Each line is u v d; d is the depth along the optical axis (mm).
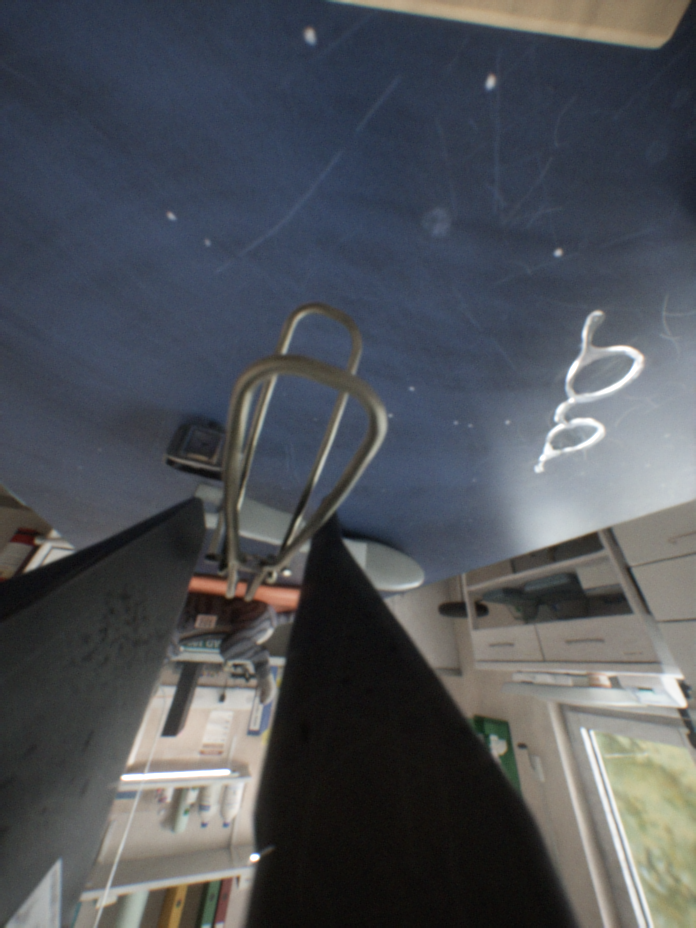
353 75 85
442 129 93
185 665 1641
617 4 69
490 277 126
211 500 238
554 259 120
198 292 137
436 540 377
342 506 311
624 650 1046
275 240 119
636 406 180
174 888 1510
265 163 101
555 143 94
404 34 80
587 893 1308
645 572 1006
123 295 140
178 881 1486
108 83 89
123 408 204
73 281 136
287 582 610
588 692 1197
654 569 987
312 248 120
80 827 54
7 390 196
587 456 222
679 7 69
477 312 138
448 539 372
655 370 159
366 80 86
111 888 1405
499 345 151
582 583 1277
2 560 1870
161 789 1648
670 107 87
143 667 68
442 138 94
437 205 108
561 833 1442
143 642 68
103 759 59
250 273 129
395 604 2308
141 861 1596
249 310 143
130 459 257
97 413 210
